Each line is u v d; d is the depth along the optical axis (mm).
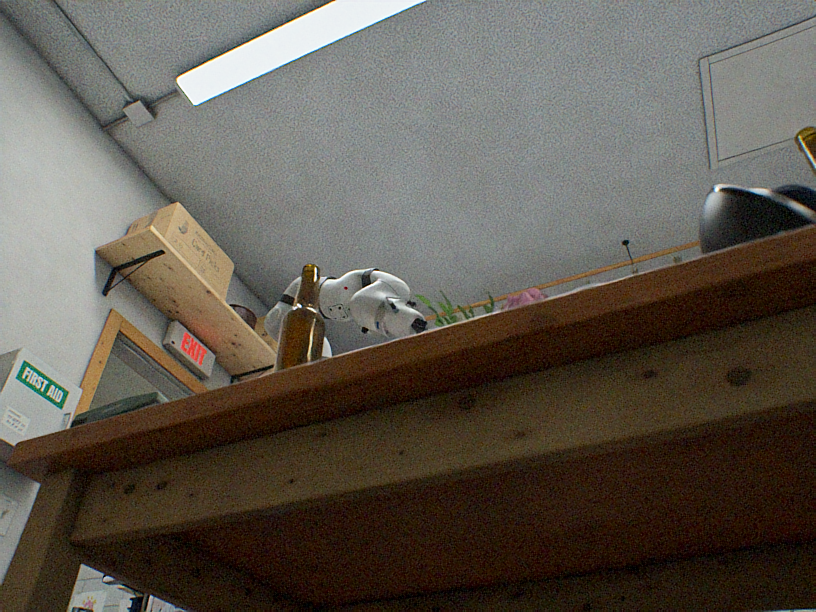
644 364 579
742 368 536
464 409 633
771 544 971
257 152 2910
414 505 871
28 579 711
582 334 581
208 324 2918
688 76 2580
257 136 2845
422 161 2930
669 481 804
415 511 886
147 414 748
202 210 3180
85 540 755
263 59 2497
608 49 2505
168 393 2912
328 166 2961
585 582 1062
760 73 2550
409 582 1117
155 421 733
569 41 2485
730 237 598
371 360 645
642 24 2421
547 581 1090
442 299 3653
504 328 596
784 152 2844
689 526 915
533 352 603
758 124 2732
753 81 2578
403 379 641
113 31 2477
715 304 546
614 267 3214
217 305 2815
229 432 728
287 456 695
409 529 935
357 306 1182
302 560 1043
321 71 2604
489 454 590
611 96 2663
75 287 2425
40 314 2236
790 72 2543
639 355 587
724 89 2611
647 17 2399
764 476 793
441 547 987
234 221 3231
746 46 2461
